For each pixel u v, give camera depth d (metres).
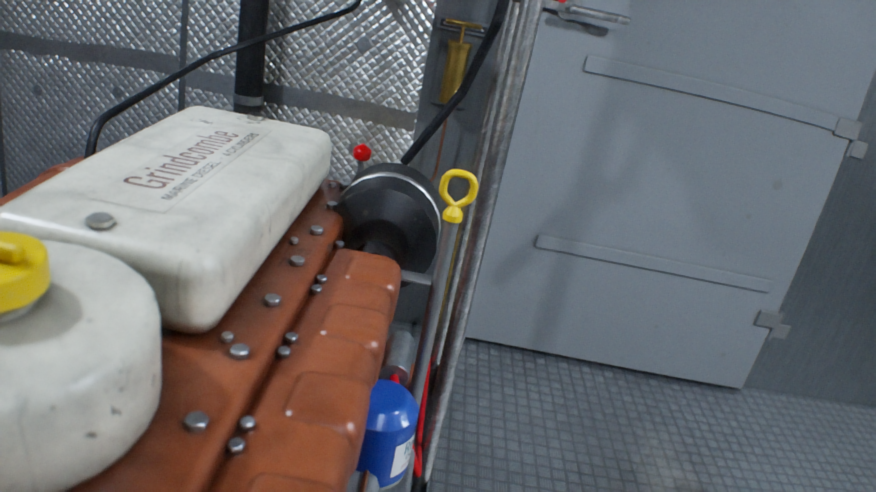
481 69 1.596
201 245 0.480
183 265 0.467
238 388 0.459
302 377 0.501
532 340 1.878
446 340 1.109
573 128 1.604
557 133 1.612
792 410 1.868
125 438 0.368
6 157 1.772
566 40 1.516
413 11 1.544
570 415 1.659
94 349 0.346
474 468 1.417
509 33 1.257
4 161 1.780
